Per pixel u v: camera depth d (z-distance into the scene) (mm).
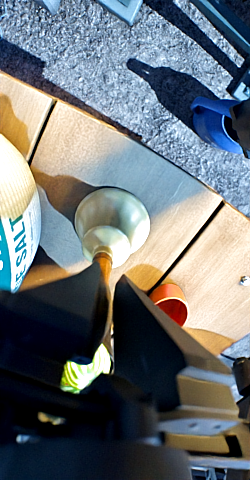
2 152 158
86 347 101
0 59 667
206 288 280
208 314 305
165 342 78
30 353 57
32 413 60
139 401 52
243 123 160
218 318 309
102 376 62
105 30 624
